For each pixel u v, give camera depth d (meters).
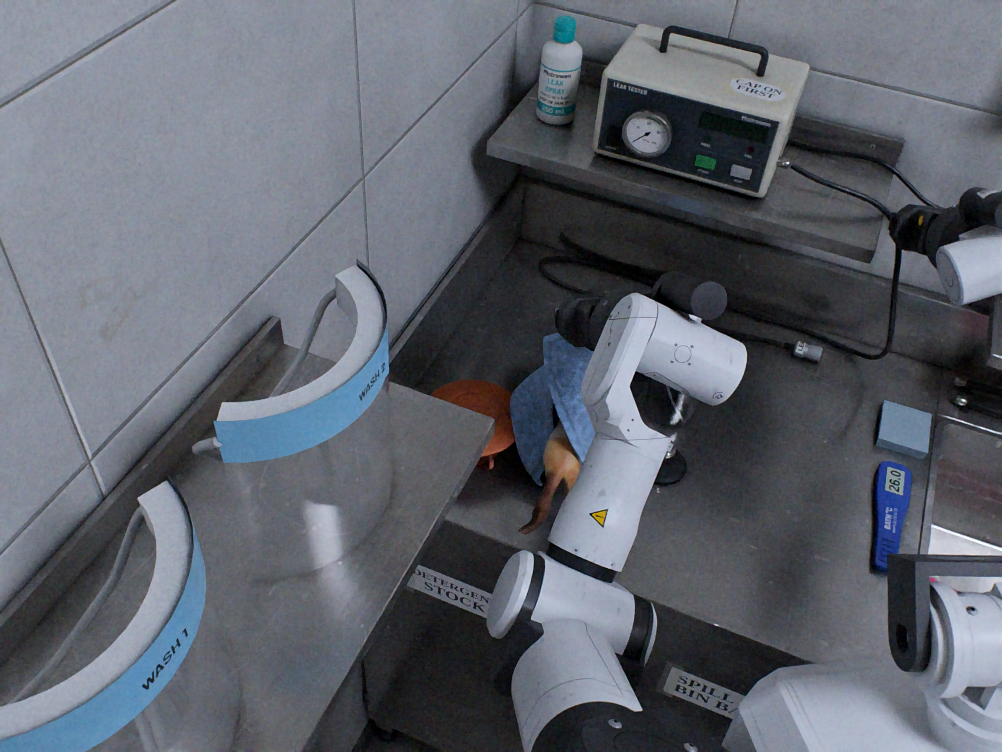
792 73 1.222
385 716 1.775
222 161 0.792
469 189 1.395
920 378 1.486
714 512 1.279
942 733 0.565
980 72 1.215
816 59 1.285
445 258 1.394
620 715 0.582
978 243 0.960
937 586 0.526
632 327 0.823
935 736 0.571
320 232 0.998
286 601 0.767
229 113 0.780
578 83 1.317
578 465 1.176
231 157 0.803
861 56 1.260
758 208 1.231
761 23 1.283
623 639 0.786
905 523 1.285
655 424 1.385
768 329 1.546
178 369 0.831
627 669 0.762
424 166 1.206
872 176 1.300
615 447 0.831
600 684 0.662
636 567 1.210
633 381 1.444
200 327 0.842
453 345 1.476
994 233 0.964
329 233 1.018
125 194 0.693
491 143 1.304
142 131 0.688
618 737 0.552
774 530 1.264
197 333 0.841
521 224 1.654
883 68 1.259
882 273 1.458
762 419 1.404
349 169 1.014
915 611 0.515
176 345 0.816
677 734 0.578
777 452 1.361
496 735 1.634
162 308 0.780
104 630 0.740
